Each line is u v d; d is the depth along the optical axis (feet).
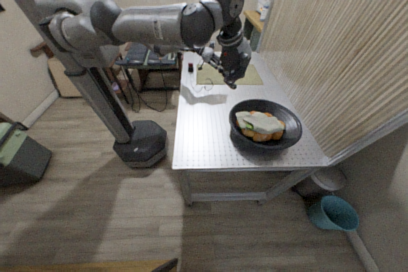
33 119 6.111
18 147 4.016
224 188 4.458
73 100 7.082
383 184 3.000
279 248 3.554
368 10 1.588
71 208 4.084
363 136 1.653
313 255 3.475
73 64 2.535
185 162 2.061
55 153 5.203
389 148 2.893
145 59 5.435
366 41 1.611
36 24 2.066
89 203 4.169
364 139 1.601
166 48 3.004
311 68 2.381
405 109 1.318
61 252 3.483
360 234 3.447
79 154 5.182
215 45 9.250
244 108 2.565
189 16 0.881
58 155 5.152
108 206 4.122
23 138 4.188
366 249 3.313
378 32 1.504
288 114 2.388
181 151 2.175
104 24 1.185
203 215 3.994
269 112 2.566
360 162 3.410
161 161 5.026
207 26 0.915
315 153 2.167
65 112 6.545
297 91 2.718
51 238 3.652
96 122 6.169
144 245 3.575
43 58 6.620
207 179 4.634
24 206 4.110
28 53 6.024
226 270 3.301
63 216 3.959
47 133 5.777
